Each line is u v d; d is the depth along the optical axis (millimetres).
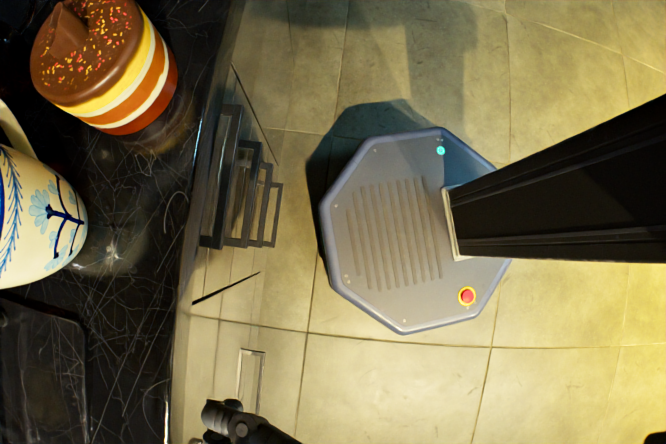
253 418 164
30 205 170
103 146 260
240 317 708
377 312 872
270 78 701
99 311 248
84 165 258
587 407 1089
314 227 1137
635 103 1211
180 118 263
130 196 257
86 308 248
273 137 856
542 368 1104
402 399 1090
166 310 249
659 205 277
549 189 472
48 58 189
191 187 260
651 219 290
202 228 408
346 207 894
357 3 1215
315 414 1081
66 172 257
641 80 1224
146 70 215
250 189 516
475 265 886
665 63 1241
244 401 858
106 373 243
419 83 1189
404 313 872
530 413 1087
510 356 1107
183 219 256
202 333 446
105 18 191
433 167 908
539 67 1209
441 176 906
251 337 884
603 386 1098
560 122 1190
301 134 1164
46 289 248
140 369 244
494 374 1101
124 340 246
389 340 1109
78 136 260
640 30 1252
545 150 467
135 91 217
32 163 187
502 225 631
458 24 1217
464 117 1181
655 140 269
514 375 1101
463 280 882
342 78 1185
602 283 1136
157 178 258
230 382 658
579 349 1112
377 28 1206
